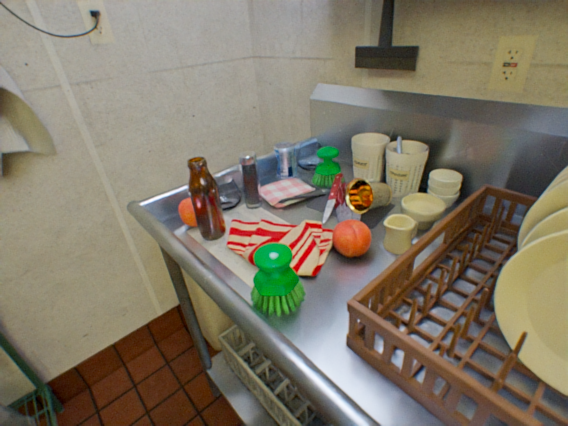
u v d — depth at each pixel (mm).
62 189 1069
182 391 1341
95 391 1369
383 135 956
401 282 556
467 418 379
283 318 563
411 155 810
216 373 1187
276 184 994
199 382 1370
